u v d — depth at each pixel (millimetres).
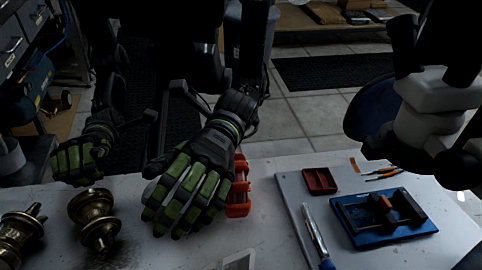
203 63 983
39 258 458
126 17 737
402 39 389
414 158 406
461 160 315
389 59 2908
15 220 443
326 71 2677
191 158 376
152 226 504
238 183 459
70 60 2245
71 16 2002
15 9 1236
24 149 1505
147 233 494
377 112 1021
